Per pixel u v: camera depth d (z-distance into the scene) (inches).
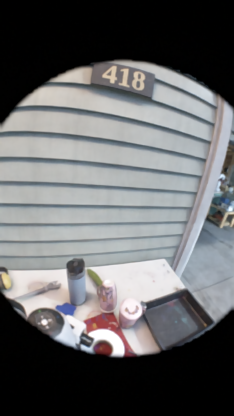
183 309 23.64
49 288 24.05
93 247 32.63
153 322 21.01
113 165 26.48
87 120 21.91
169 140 27.29
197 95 24.49
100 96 20.84
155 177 29.90
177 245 40.95
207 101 25.52
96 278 27.36
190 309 23.63
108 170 26.47
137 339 18.14
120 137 24.37
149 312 22.78
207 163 31.69
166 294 26.99
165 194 32.54
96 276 27.83
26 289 23.04
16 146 20.09
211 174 32.40
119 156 25.82
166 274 32.52
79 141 23.01
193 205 36.26
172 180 31.42
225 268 75.79
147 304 22.73
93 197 27.63
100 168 25.92
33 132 20.33
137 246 36.46
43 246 28.89
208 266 76.94
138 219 32.92
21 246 27.37
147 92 21.78
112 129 23.55
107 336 16.53
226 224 139.63
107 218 30.43
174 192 33.15
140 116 23.75
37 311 7.86
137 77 20.24
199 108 26.03
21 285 23.52
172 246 41.11
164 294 26.96
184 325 20.46
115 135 24.01
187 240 40.00
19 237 26.27
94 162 25.28
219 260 83.18
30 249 28.17
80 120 21.59
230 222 144.60
